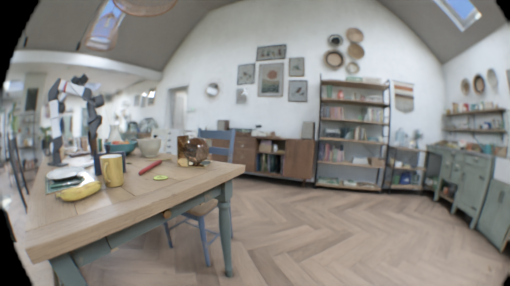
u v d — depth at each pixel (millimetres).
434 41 1617
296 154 2618
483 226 525
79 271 119
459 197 1124
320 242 1261
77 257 135
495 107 569
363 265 902
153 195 370
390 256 919
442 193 1618
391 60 2306
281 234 1400
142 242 976
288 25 2877
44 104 2210
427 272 587
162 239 1096
